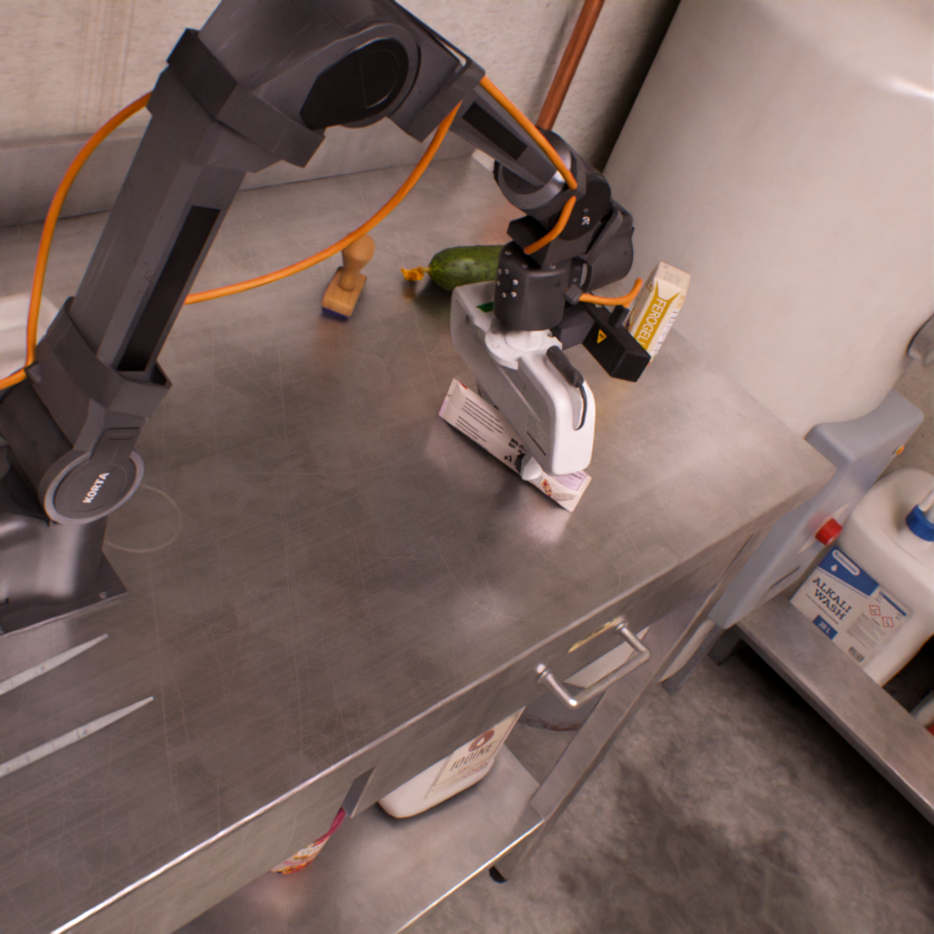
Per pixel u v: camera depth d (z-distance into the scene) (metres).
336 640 0.810
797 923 1.857
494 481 0.989
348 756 0.746
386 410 1.009
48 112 0.984
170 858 0.658
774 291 1.330
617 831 1.870
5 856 0.629
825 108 1.204
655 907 1.792
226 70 0.560
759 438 1.172
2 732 0.680
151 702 0.727
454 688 0.814
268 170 1.191
